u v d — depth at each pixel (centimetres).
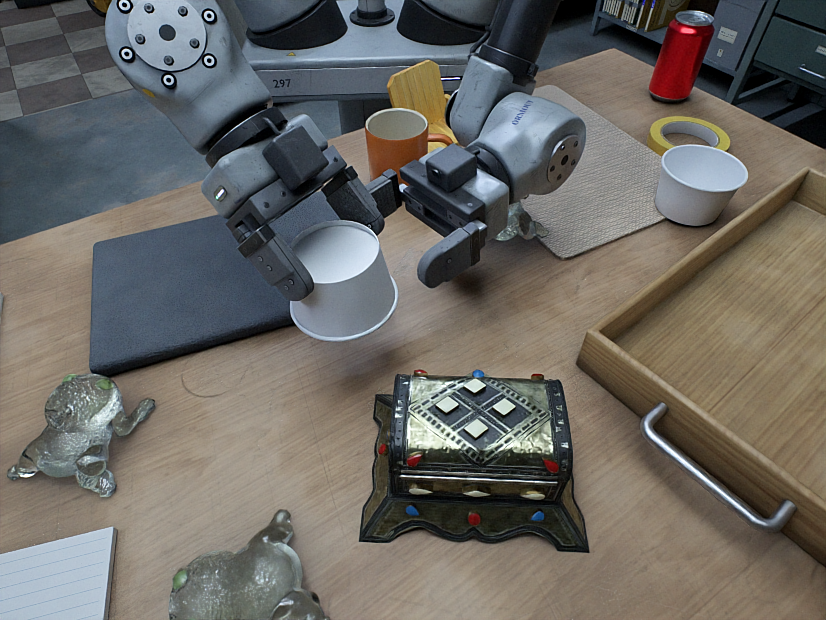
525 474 38.6
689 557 41.5
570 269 62.6
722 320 56.1
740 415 48.6
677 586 40.1
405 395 41.0
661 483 45.4
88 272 63.1
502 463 38.1
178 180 212.2
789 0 186.8
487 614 39.0
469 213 46.0
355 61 95.1
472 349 55.0
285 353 54.9
